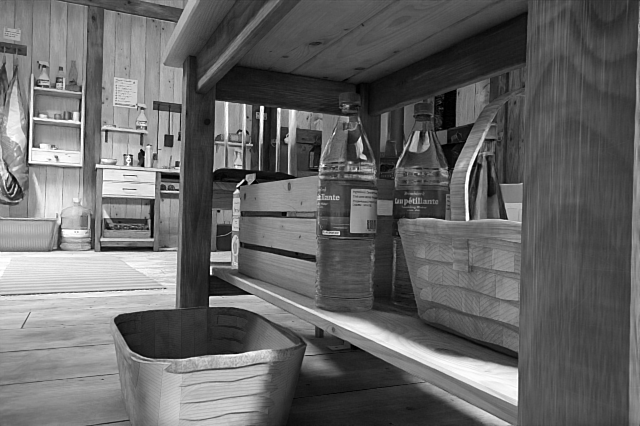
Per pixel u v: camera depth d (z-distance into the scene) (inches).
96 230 181.15
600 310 9.14
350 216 28.27
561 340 9.85
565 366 9.75
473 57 41.24
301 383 44.40
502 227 18.77
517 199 90.90
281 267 37.61
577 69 9.71
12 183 178.88
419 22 38.96
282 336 37.65
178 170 191.95
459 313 22.62
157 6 204.18
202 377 29.89
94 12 194.91
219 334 45.71
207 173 49.21
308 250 33.57
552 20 10.27
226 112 75.96
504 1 34.97
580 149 9.59
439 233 22.51
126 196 185.26
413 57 47.29
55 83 190.48
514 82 188.62
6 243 171.93
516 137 186.85
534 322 10.44
